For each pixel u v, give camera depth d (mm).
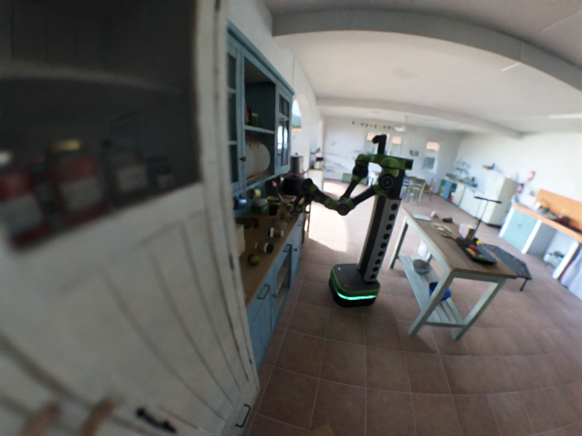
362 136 7154
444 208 5134
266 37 1312
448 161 6292
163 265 262
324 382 1071
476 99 2240
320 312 1676
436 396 844
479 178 4739
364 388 1003
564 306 1094
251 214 1656
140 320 220
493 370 862
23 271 84
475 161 4926
